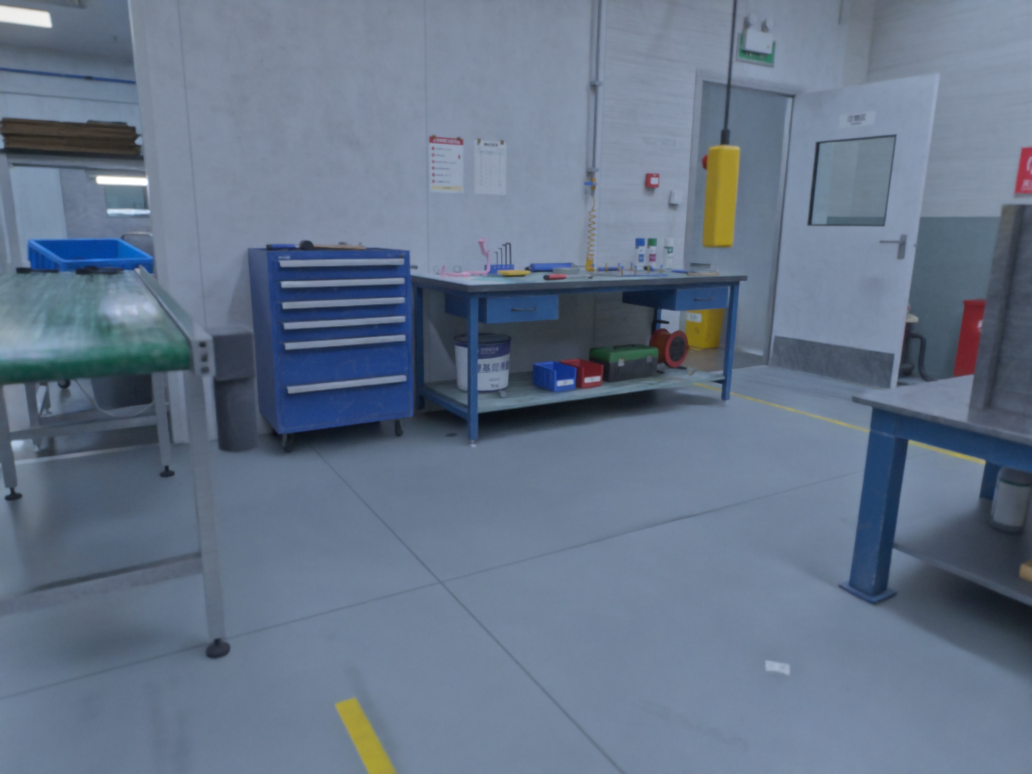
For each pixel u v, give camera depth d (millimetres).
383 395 3503
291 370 3246
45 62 8525
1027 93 4618
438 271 3866
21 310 1855
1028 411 1855
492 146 4041
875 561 2098
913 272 5385
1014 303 1858
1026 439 1679
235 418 1518
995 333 1872
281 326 3183
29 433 2775
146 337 1456
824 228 5117
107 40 7970
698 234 6731
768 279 6079
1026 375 1851
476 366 3442
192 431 1664
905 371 5393
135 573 1664
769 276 6067
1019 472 2168
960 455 3499
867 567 2122
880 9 5399
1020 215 1816
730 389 4404
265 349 3338
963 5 4895
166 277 3325
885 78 5420
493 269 4047
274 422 3330
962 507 2404
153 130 3179
